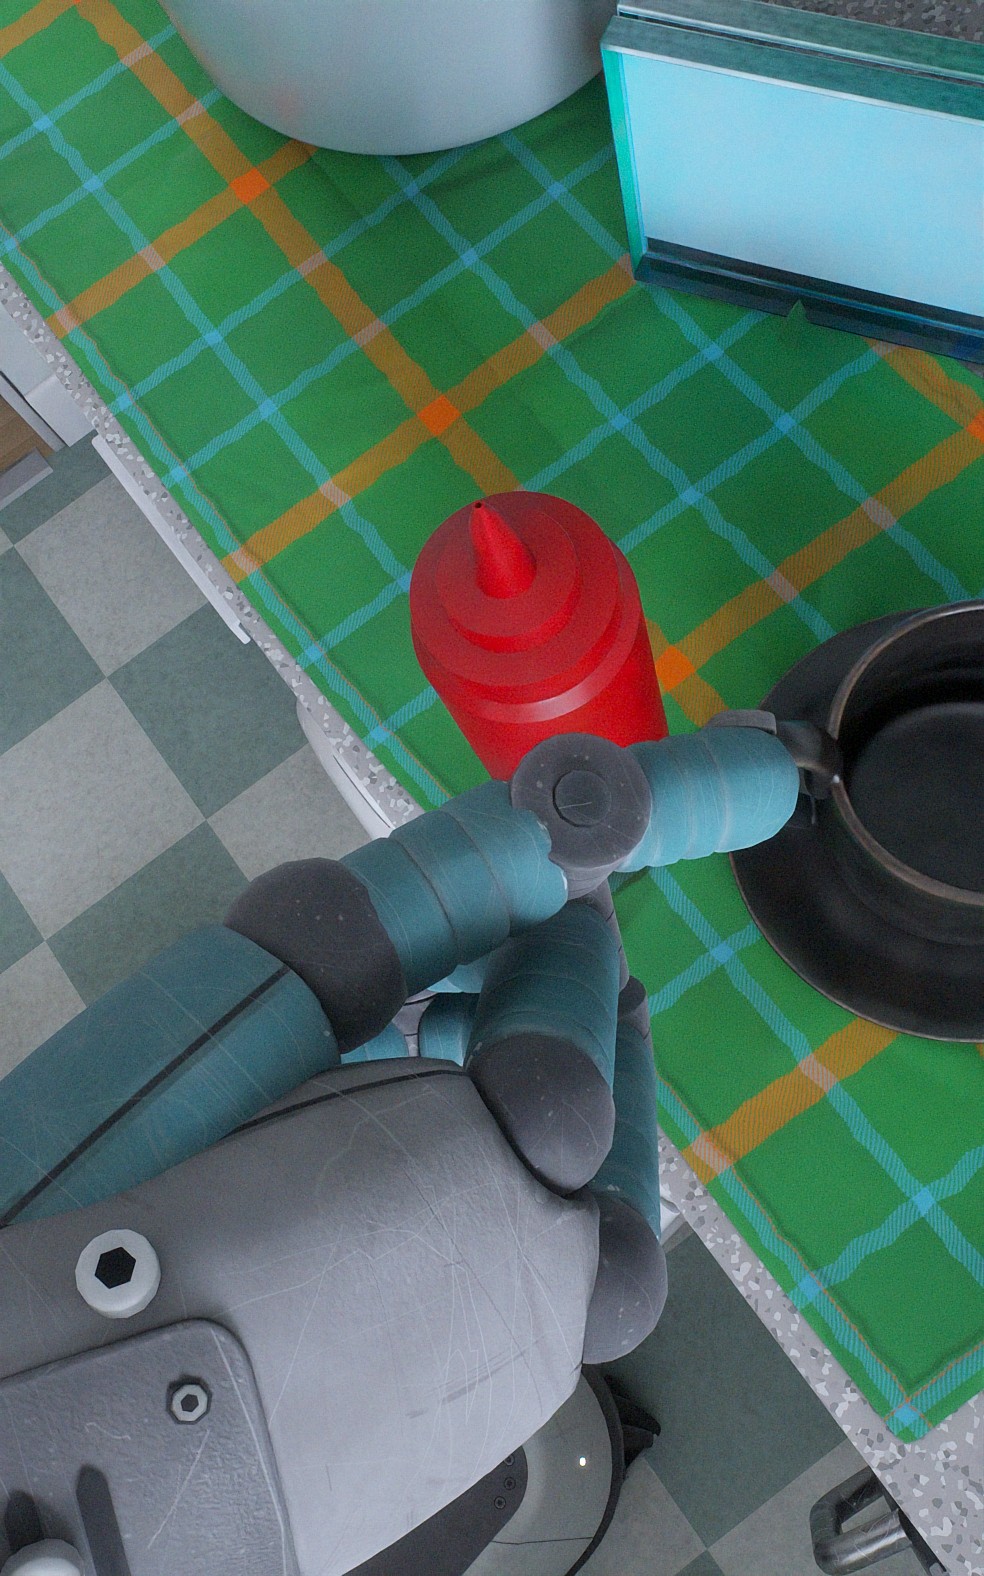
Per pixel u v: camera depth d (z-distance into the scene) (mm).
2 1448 109
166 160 601
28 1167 120
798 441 518
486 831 142
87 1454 110
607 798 145
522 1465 1057
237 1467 114
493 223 565
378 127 552
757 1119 457
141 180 600
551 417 538
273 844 1488
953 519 500
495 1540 1048
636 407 533
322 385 559
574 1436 1086
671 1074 465
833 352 522
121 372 577
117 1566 111
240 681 1546
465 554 330
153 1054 124
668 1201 838
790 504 512
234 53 535
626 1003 173
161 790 1527
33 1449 109
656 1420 1278
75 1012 1476
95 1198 119
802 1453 1251
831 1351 435
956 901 387
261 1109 126
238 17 509
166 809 1520
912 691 463
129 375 576
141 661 1573
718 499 517
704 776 148
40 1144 121
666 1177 458
